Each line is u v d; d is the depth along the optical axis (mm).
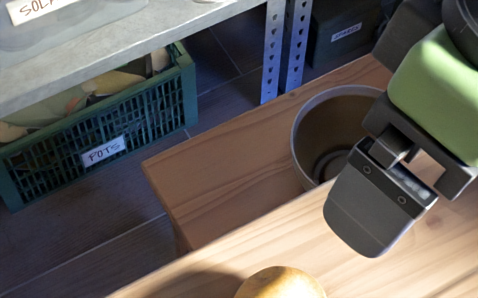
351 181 369
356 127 1051
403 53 368
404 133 348
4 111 1194
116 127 1482
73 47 1228
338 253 632
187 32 1277
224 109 1604
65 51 1224
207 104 1609
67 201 1497
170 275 621
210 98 1616
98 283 1419
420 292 617
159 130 1577
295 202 654
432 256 632
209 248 633
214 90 1626
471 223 647
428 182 665
